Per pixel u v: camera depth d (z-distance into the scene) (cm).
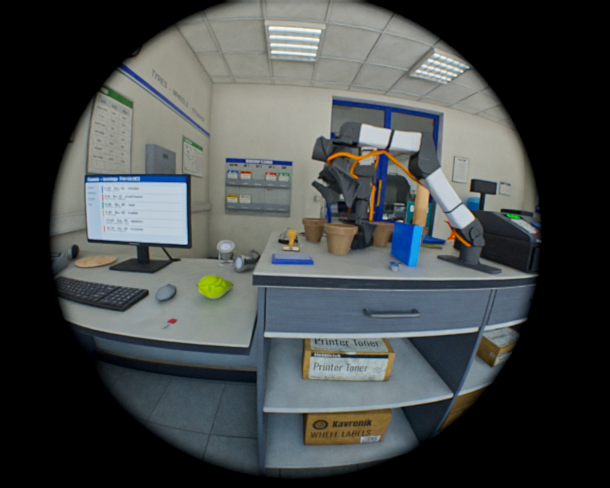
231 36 204.2
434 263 66.4
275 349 88.9
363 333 56.2
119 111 132.1
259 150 331.4
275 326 54.8
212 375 119.2
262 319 54.3
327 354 71.1
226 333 52.8
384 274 53.7
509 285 53.9
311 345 73.8
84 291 60.7
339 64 252.4
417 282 52.1
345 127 61.5
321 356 71.3
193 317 58.7
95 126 112.3
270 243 84.3
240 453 78.1
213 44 216.6
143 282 78.7
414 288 52.3
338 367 72.0
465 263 63.4
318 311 54.5
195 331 52.4
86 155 110.1
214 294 66.7
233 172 330.1
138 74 144.1
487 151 344.0
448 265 64.6
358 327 55.8
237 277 91.8
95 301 57.1
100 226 88.1
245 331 54.4
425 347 84.6
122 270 87.6
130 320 53.3
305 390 68.3
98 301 57.7
